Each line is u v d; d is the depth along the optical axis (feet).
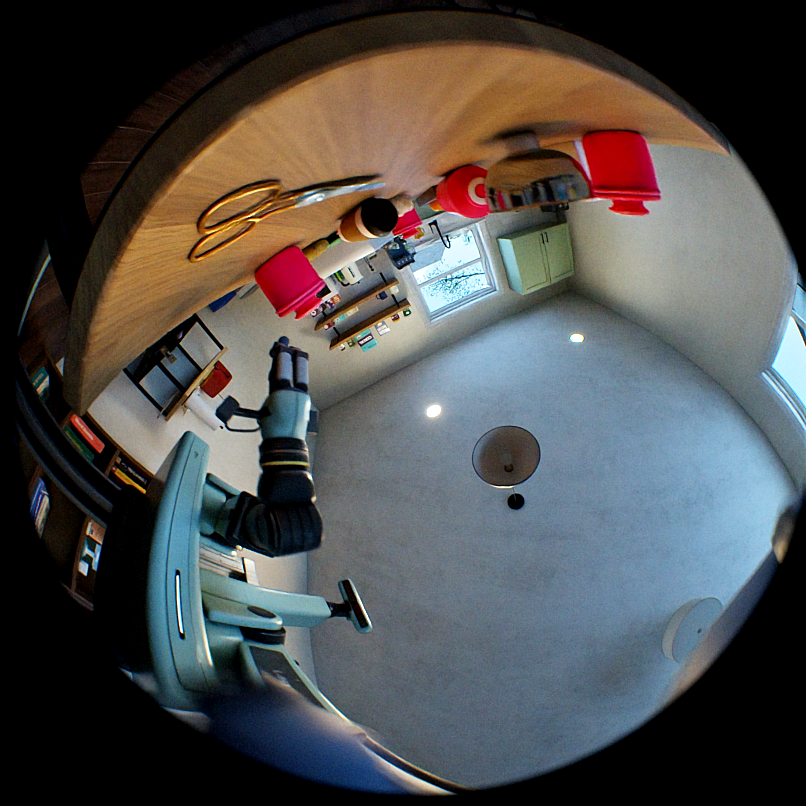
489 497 4.877
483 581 3.619
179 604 0.355
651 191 0.338
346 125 0.176
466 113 0.231
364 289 7.686
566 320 7.733
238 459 5.083
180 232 0.166
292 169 0.234
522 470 3.187
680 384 3.870
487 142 0.481
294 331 8.037
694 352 3.730
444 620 3.276
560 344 7.067
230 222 0.254
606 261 5.918
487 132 0.371
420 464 6.337
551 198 0.449
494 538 4.177
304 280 1.011
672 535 2.191
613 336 6.155
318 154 0.230
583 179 0.392
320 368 9.250
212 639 0.379
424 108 0.188
